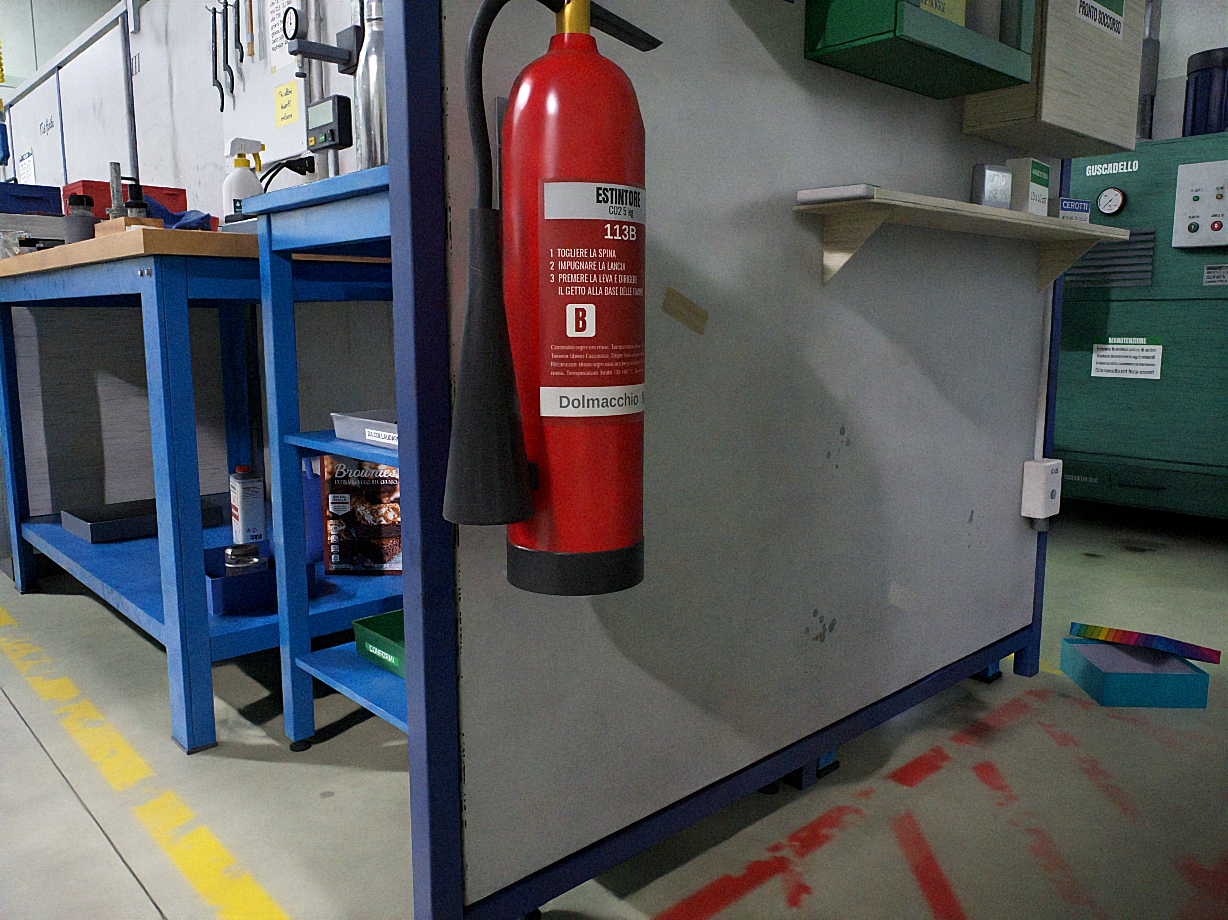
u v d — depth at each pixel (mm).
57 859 1329
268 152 2703
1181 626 2322
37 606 2499
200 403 3026
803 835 1388
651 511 1155
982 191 1448
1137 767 1596
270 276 1534
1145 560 2953
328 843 1369
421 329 909
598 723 1131
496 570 1003
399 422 940
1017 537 1877
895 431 1522
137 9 3430
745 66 1188
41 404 2723
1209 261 3032
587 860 1151
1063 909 1213
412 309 903
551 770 1087
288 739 1707
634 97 862
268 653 2146
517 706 1042
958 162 1570
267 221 1521
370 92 1490
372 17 1490
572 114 820
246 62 2753
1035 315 1829
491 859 1040
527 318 858
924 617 1652
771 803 1479
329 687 1947
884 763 1611
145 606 1837
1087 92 1570
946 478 1654
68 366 2760
